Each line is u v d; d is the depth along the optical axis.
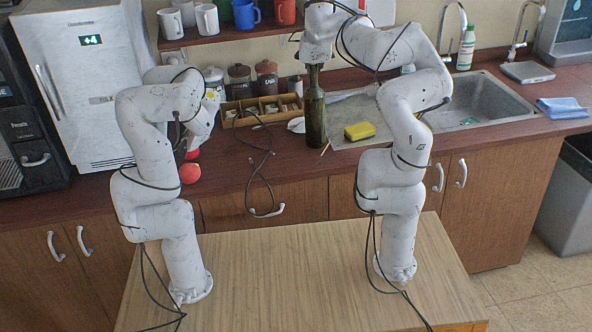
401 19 1.992
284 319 1.199
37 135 1.420
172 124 1.863
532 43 2.183
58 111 1.382
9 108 1.335
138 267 1.375
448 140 1.658
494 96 2.018
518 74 2.001
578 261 2.282
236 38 1.647
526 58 2.183
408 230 1.182
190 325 1.201
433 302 1.216
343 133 1.755
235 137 1.746
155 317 1.227
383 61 0.978
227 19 1.740
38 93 1.408
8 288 1.607
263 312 1.221
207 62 1.926
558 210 2.237
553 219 2.288
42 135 1.423
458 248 1.999
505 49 2.172
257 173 1.545
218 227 1.642
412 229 1.187
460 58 2.085
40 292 1.649
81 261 1.604
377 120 1.822
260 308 1.231
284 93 2.030
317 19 1.192
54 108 1.355
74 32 1.284
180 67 1.096
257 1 1.749
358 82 2.077
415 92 0.942
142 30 1.584
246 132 1.780
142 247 1.121
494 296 2.142
